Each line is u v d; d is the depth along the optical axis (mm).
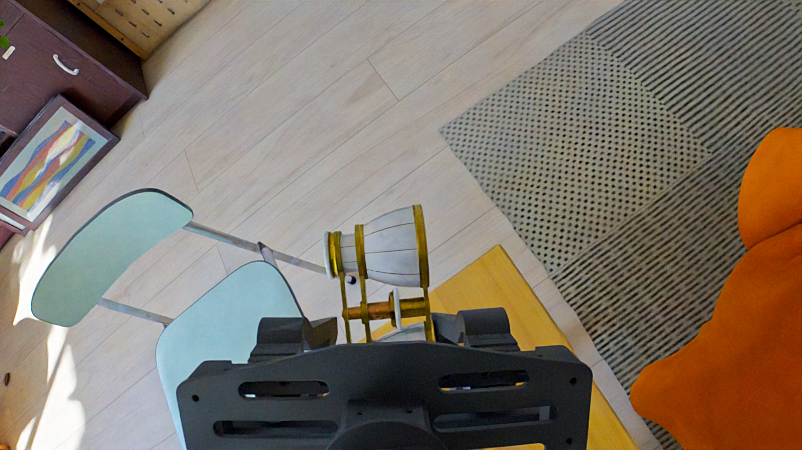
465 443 179
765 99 1192
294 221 1618
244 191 1738
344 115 1679
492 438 179
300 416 174
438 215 1445
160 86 2142
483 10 1615
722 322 697
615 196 1275
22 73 1705
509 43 1538
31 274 2127
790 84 1175
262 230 1655
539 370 176
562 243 1290
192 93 2029
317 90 1760
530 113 1432
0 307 2173
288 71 1847
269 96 1841
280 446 175
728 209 1157
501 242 1356
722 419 654
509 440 179
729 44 1272
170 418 1570
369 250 261
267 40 1954
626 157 1293
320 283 1515
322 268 1313
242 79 1932
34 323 2011
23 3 1522
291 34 1912
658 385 747
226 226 1720
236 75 1954
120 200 754
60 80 1831
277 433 190
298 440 175
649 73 1337
